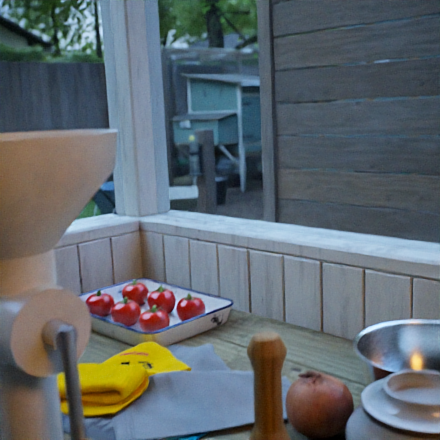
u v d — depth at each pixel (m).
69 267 1.252
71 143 0.449
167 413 0.764
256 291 1.152
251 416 0.751
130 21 1.300
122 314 1.063
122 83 1.334
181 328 1.000
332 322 1.040
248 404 0.779
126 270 1.353
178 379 0.818
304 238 1.083
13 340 0.475
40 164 0.436
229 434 0.722
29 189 0.441
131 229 1.353
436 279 0.897
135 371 0.814
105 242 1.308
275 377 0.567
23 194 0.442
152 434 0.719
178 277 1.305
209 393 0.800
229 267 1.192
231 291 1.199
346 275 1.005
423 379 0.594
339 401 0.671
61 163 0.446
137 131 1.339
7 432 0.531
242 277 1.172
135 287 1.179
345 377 0.856
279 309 1.119
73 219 0.511
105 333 1.045
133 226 1.356
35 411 0.529
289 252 1.081
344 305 1.017
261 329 1.053
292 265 1.081
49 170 0.441
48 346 0.497
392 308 0.955
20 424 0.527
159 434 0.718
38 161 0.435
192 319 1.011
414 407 0.532
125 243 1.345
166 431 0.724
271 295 1.127
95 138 0.468
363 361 0.713
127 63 1.312
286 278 1.096
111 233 1.316
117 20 1.312
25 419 0.527
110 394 0.789
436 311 0.904
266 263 1.123
